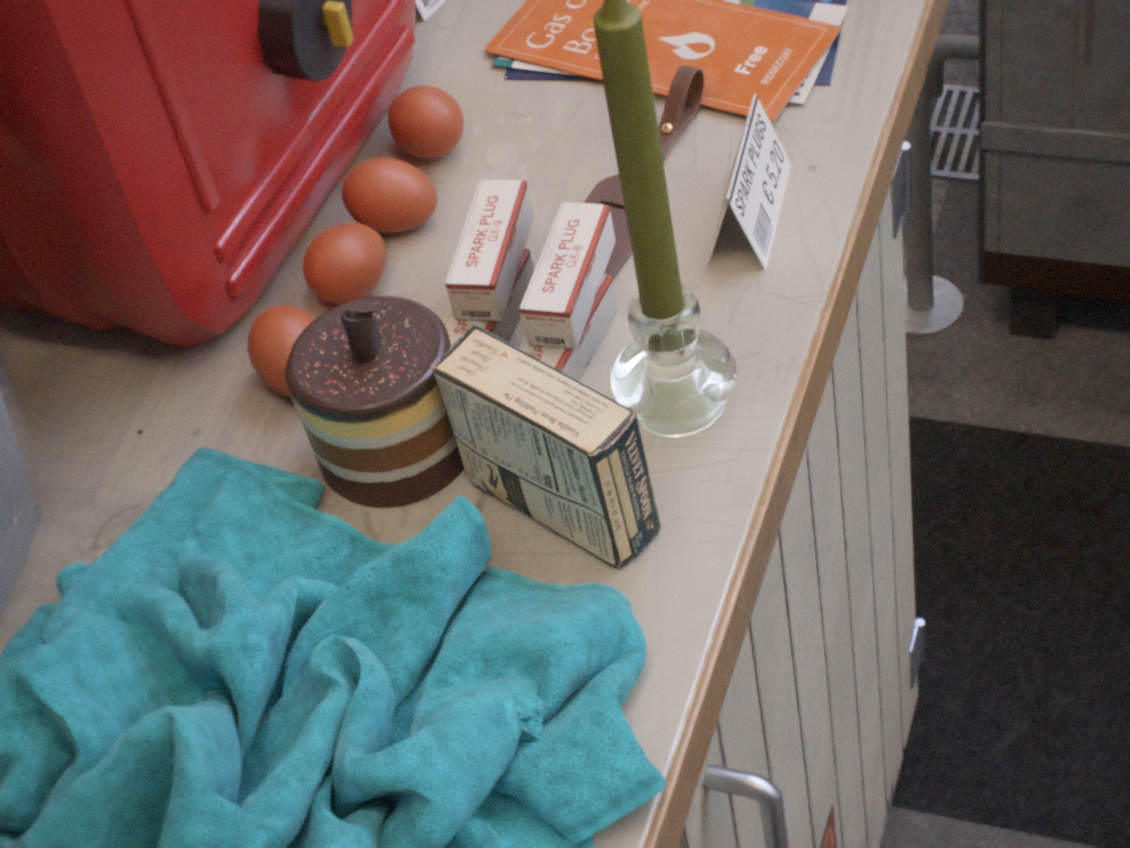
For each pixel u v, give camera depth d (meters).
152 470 1.083
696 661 0.946
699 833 1.114
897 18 1.259
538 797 0.883
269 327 1.082
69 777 0.885
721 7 1.284
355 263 1.120
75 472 1.090
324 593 0.959
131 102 0.986
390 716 0.905
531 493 0.993
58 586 1.007
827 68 1.233
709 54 1.252
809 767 1.412
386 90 1.229
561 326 1.048
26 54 0.946
